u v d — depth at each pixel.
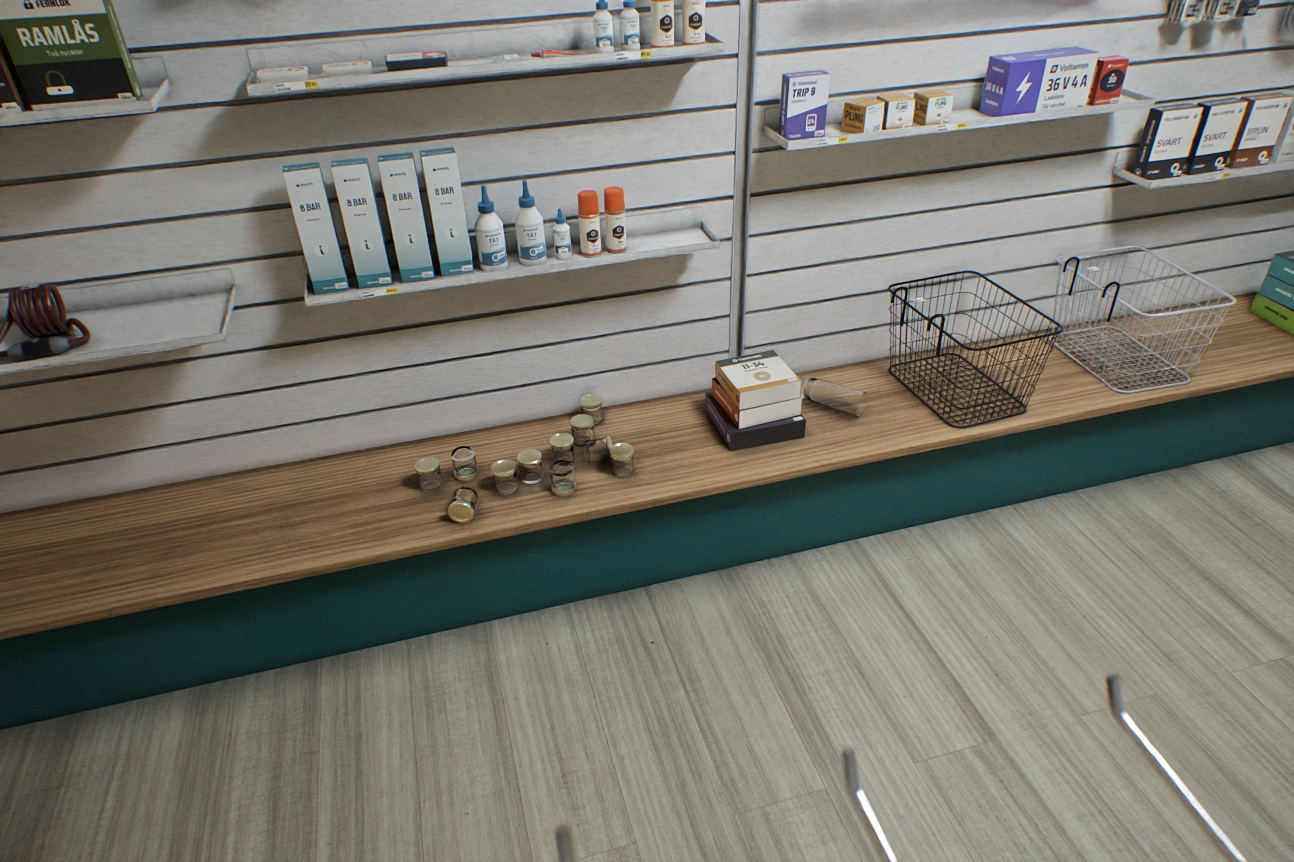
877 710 1.781
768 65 1.828
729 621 1.989
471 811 1.622
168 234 1.687
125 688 1.827
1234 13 1.983
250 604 1.797
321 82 1.507
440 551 1.857
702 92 1.821
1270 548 2.136
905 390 2.212
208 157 1.632
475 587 1.940
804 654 1.905
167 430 1.904
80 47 1.396
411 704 1.824
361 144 1.703
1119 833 1.554
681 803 1.624
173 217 1.682
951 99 1.880
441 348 1.977
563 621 2.002
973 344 2.394
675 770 1.681
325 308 1.852
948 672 1.854
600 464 1.991
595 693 1.834
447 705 1.819
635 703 1.811
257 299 1.802
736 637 1.949
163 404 1.880
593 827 1.590
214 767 1.713
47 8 1.358
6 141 1.531
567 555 1.963
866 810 0.292
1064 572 2.088
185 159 1.624
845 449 2.014
